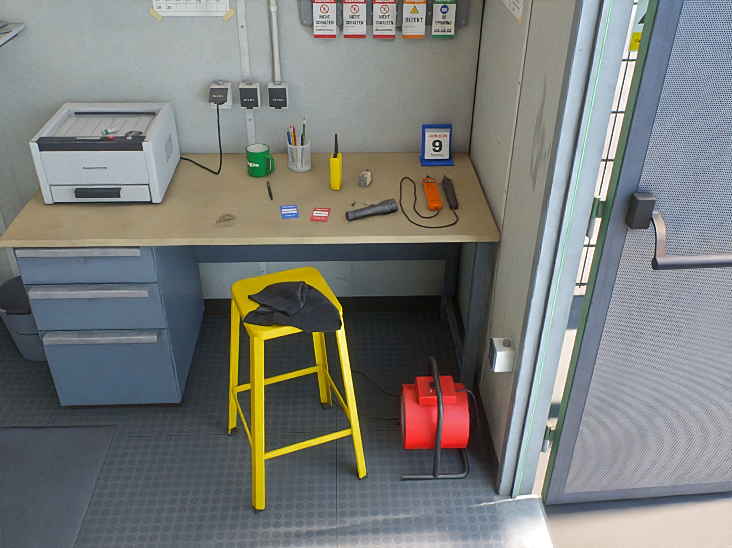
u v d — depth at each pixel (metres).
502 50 2.140
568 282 1.812
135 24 2.376
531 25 1.820
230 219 2.215
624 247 1.700
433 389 2.246
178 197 2.335
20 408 2.558
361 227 2.184
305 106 2.559
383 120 2.602
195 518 2.173
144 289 2.212
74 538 2.102
